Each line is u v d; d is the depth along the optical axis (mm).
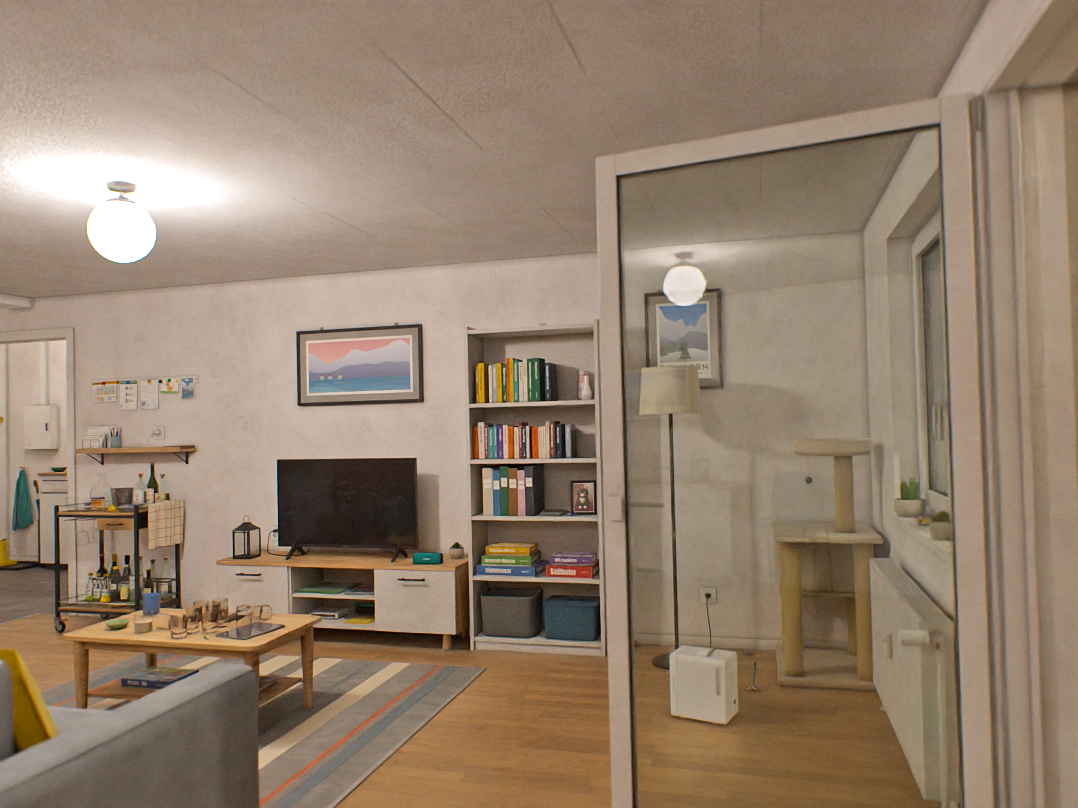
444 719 3629
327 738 3425
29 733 1960
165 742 2048
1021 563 2046
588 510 4688
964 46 2277
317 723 3602
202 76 2353
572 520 4598
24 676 1917
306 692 3794
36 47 2154
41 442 8280
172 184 3368
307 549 5403
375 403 5261
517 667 4383
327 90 2471
